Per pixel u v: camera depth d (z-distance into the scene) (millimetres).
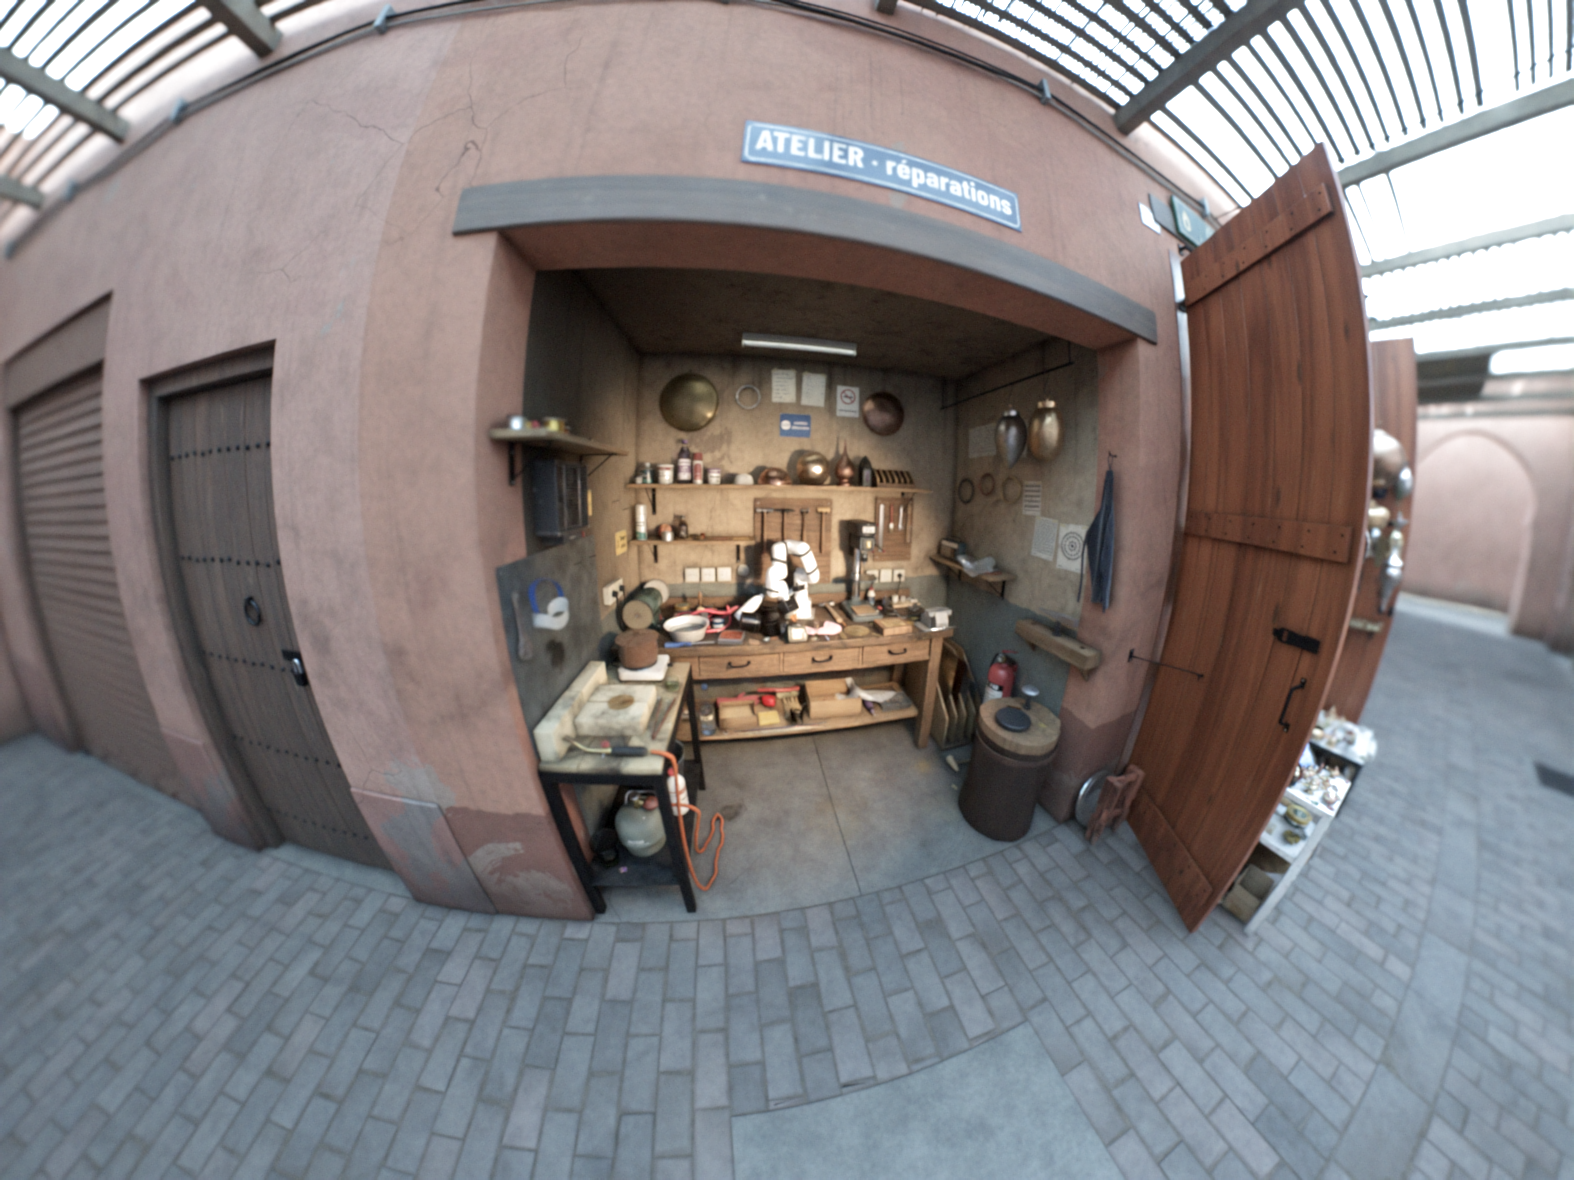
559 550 1078
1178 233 1067
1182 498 1216
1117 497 1221
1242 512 898
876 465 2289
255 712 536
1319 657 559
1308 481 636
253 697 534
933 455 2373
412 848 661
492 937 674
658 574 2061
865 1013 659
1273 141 700
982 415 2095
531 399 871
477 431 656
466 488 657
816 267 910
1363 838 623
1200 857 764
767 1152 293
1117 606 1210
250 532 516
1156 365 1098
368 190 448
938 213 830
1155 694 1272
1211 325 967
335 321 491
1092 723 1262
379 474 587
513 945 677
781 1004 683
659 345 1786
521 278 723
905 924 958
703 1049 528
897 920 976
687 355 1941
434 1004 400
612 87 577
